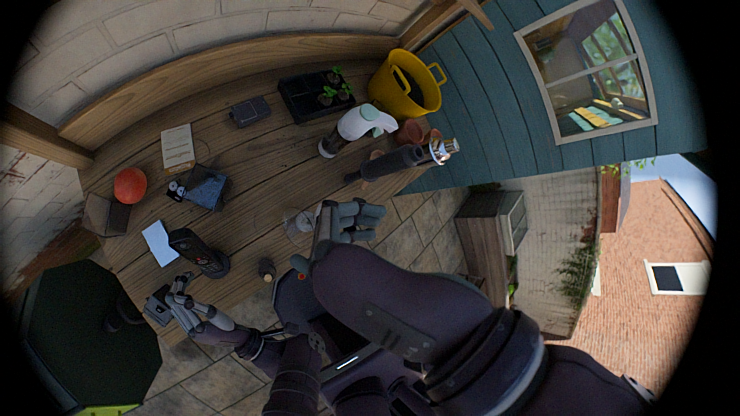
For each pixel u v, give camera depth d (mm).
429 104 601
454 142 421
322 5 324
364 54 576
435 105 572
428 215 2013
